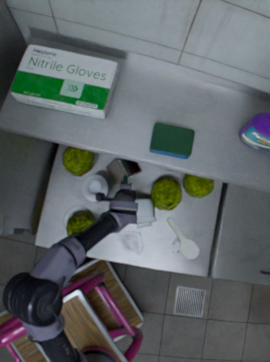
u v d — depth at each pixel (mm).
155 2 520
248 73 739
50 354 656
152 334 1981
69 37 630
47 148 1069
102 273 1343
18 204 880
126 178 1125
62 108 619
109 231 844
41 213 1098
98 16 563
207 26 581
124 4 527
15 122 595
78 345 980
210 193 1392
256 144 781
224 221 1382
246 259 1397
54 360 668
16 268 1689
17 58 638
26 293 564
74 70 604
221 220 1384
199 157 761
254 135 739
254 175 811
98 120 675
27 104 605
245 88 804
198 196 1302
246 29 579
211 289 2192
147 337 1964
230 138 799
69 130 645
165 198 1220
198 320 2121
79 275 1692
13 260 1688
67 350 682
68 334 974
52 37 629
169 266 1278
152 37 629
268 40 605
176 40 635
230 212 1398
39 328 595
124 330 1536
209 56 686
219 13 541
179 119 753
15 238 1713
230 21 560
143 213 1175
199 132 769
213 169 771
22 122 602
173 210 1318
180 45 653
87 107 610
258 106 843
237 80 778
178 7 531
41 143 988
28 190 952
